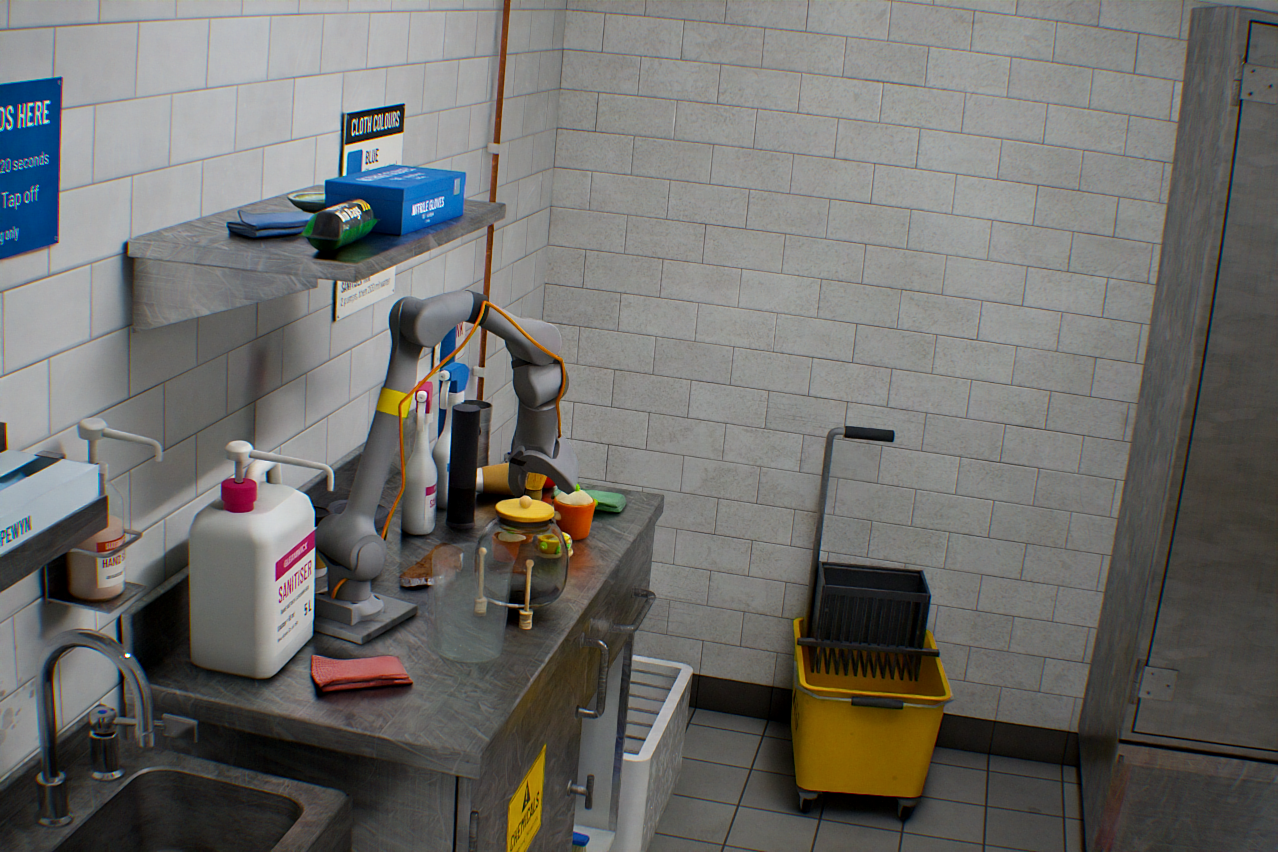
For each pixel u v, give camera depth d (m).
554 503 2.849
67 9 1.772
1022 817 3.856
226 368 2.368
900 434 4.016
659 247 4.026
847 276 3.942
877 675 4.082
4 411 1.784
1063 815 3.876
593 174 4.014
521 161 3.743
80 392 1.953
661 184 3.983
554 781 2.576
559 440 2.695
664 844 3.621
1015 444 3.957
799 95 3.851
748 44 3.845
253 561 2.138
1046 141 3.748
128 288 2.037
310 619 2.318
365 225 2.072
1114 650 3.593
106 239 1.960
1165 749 3.244
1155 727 3.235
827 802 3.873
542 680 2.339
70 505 1.696
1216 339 3.006
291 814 2.009
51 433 1.897
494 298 3.695
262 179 2.389
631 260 4.051
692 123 3.926
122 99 1.939
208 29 2.132
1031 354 3.891
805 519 4.128
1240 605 3.129
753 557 4.186
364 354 2.932
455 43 3.155
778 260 3.969
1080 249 3.797
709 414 4.111
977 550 4.049
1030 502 3.987
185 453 2.272
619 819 3.419
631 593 3.014
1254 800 3.236
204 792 2.039
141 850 2.026
